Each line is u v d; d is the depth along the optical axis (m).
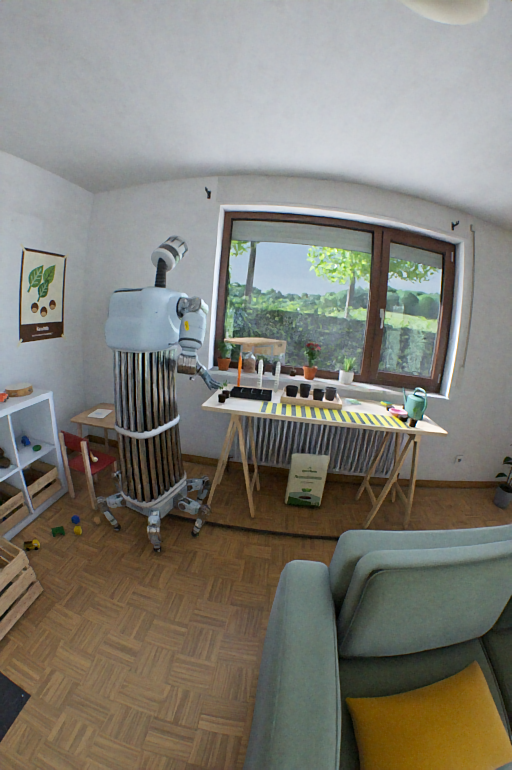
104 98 0.779
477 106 0.506
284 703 0.338
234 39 0.496
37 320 1.754
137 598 1.083
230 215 2.041
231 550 1.500
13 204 1.210
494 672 0.347
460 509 1.838
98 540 1.404
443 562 0.499
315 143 1.271
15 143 0.891
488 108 0.477
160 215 1.981
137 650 0.811
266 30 0.439
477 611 0.456
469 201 1.391
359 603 0.525
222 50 0.563
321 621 0.546
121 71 0.610
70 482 1.691
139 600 1.074
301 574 0.705
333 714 0.303
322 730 0.265
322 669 0.413
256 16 0.363
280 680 0.399
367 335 2.125
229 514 1.826
